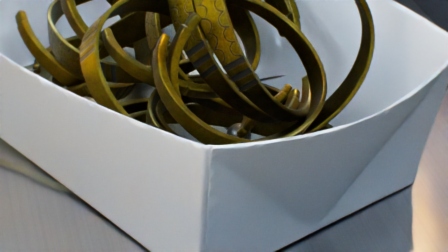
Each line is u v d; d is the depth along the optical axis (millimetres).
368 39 396
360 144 360
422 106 387
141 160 348
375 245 382
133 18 459
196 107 426
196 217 345
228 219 351
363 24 398
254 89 386
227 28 382
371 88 419
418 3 521
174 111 370
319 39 435
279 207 365
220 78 387
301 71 441
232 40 382
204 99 405
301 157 346
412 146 397
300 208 370
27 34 426
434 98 390
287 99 415
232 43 382
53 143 384
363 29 399
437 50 394
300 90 442
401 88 408
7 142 420
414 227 390
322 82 401
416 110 386
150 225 365
